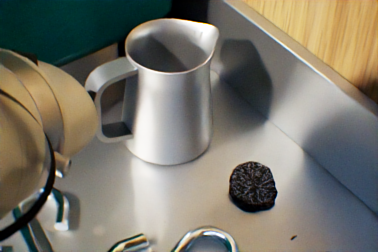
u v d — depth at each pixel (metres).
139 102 0.557
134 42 0.568
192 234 0.527
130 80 0.557
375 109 0.519
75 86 0.366
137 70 0.536
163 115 0.555
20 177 0.288
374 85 0.523
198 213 0.556
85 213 0.552
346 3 0.510
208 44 0.570
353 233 0.546
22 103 0.295
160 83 0.534
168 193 0.570
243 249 0.533
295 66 0.570
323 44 0.553
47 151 0.311
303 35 0.569
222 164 0.595
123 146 0.606
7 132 0.275
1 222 0.541
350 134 0.547
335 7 0.522
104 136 0.564
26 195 0.310
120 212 0.554
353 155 0.554
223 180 0.582
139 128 0.573
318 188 0.579
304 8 0.553
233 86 0.661
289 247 0.535
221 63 0.662
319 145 0.587
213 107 0.645
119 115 0.633
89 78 0.536
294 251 0.532
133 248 0.520
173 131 0.566
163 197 0.567
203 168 0.591
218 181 0.581
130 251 0.522
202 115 0.573
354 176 0.564
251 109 0.645
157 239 0.537
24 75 0.311
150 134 0.571
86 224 0.544
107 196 0.565
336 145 0.568
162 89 0.539
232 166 0.594
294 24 0.573
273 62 0.593
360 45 0.517
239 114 0.640
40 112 0.307
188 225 0.547
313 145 0.595
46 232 0.536
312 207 0.564
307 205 0.566
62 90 0.352
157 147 0.577
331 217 0.557
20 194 0.297
